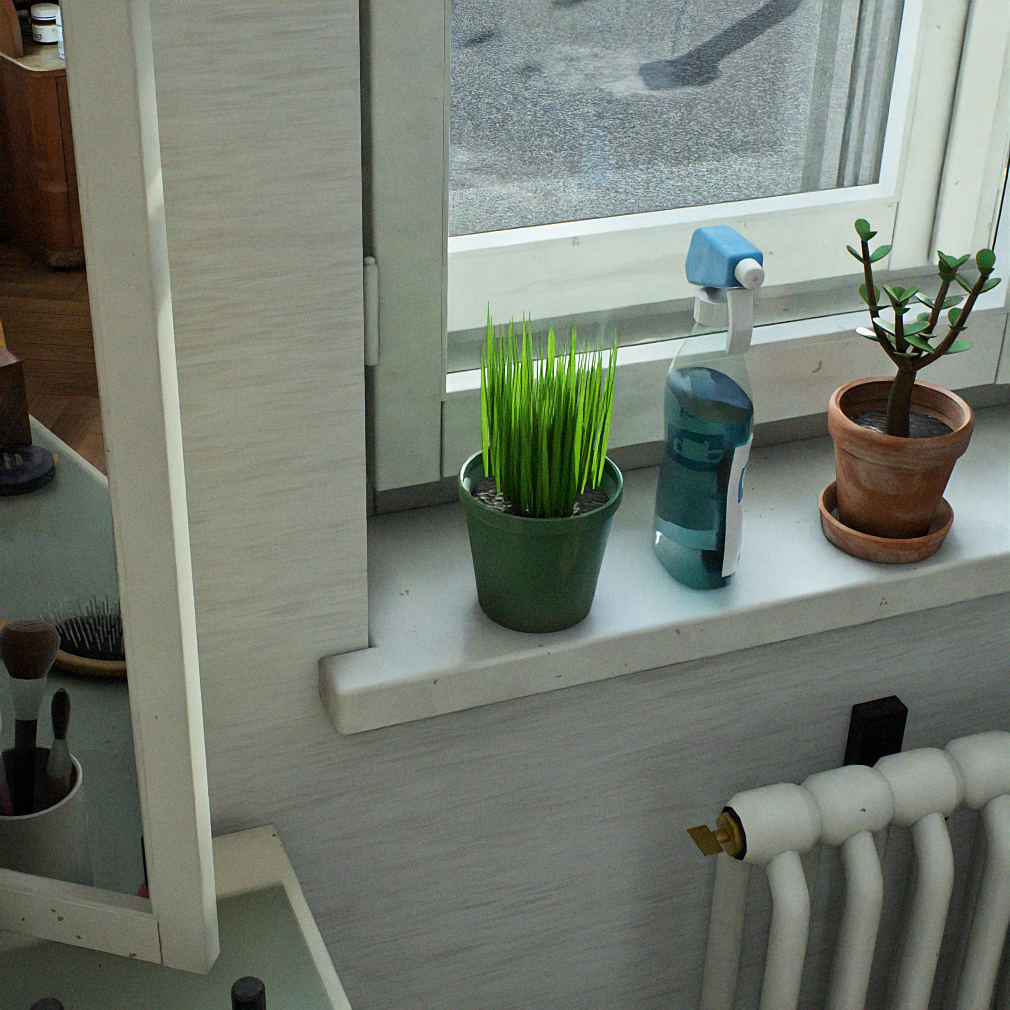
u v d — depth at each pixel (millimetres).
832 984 1333
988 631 1419
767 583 1271
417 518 1333
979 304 1419
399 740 1246
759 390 1367
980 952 1362
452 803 1294
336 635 1180
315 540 1137
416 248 1197
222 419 1069
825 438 1459
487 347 1169
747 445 1205
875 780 1279
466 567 1278
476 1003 1411
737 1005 1536
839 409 1276
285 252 1030
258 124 986
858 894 1275
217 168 990
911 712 1432
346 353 1078
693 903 1449
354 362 1083
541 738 1295
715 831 1259
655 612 1236
